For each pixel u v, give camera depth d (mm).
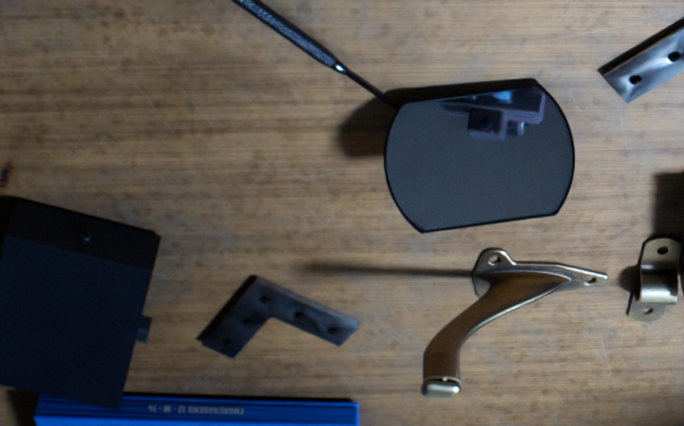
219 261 547
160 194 515
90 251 500
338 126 506
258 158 510
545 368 630
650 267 587
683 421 679
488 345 611
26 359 534
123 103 480
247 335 576
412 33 481
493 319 555
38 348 531
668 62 504
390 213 542
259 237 540
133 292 516
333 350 598
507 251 569
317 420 608
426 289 578
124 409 588
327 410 614
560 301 597
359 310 581
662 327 621
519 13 483
